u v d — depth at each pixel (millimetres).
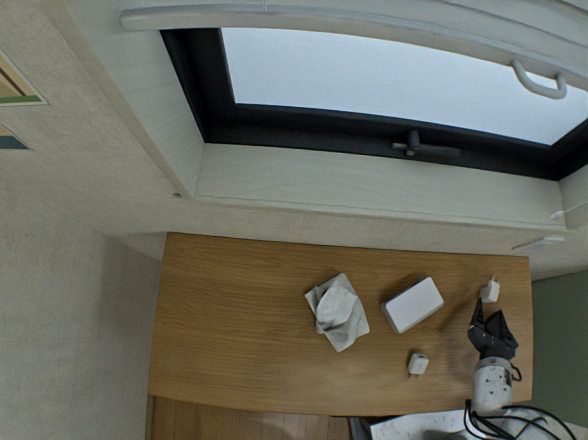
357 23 200
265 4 191
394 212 492
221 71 405
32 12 162
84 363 781
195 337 690
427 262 750
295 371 670
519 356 669
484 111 437
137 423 1105
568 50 186
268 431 1243
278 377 665
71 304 737
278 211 509
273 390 656
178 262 744
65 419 658
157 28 212
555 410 949
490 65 346
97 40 195
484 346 556
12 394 489
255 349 685
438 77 388
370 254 755
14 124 305
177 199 495
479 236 601
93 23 185
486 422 449
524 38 188
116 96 248
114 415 927
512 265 746
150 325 1287
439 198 500
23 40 185
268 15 200
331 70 406
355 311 697
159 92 321
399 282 734
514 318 701
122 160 393
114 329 972
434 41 203
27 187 531
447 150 488
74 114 289
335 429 1247
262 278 736
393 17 200
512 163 522
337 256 754
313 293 713
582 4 141
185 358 674
